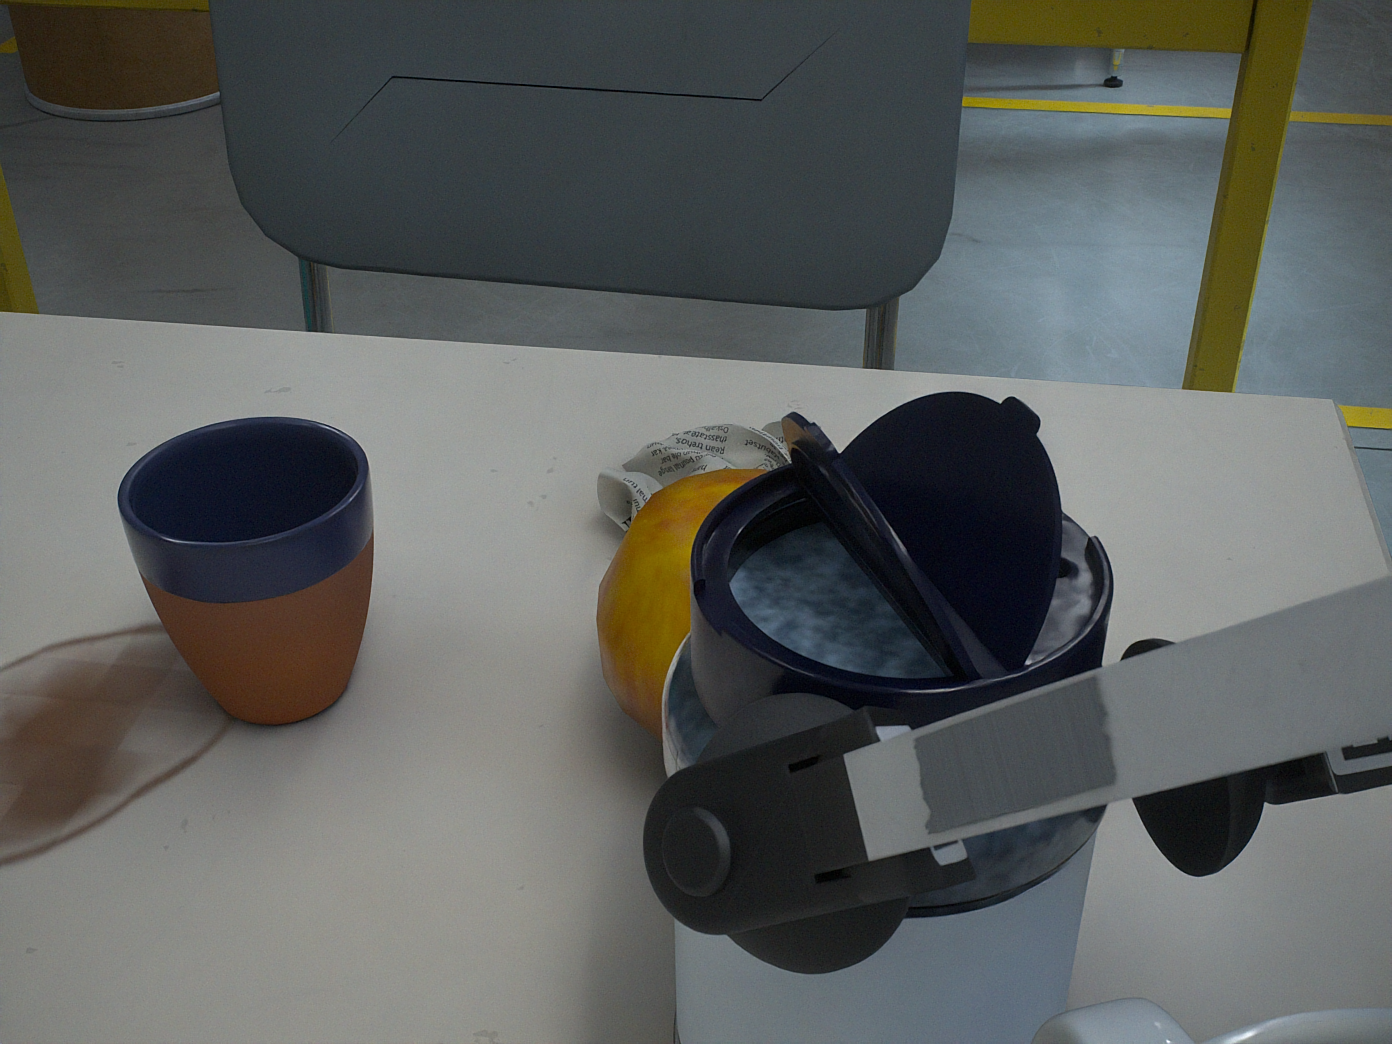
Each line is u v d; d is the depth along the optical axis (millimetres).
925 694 236
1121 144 2759
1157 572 478
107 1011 350
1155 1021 206
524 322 2239
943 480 265
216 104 2959
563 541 494
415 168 917
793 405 560
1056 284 2321
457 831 393
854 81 844
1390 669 141
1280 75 1623
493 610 466
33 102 2947
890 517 272
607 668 398
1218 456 530
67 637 457
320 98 908
